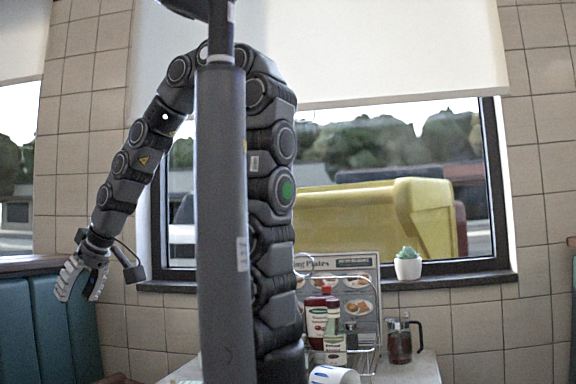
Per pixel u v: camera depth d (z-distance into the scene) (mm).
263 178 513
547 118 1376
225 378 378
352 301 1255
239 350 389
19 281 1079
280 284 506
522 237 1314
